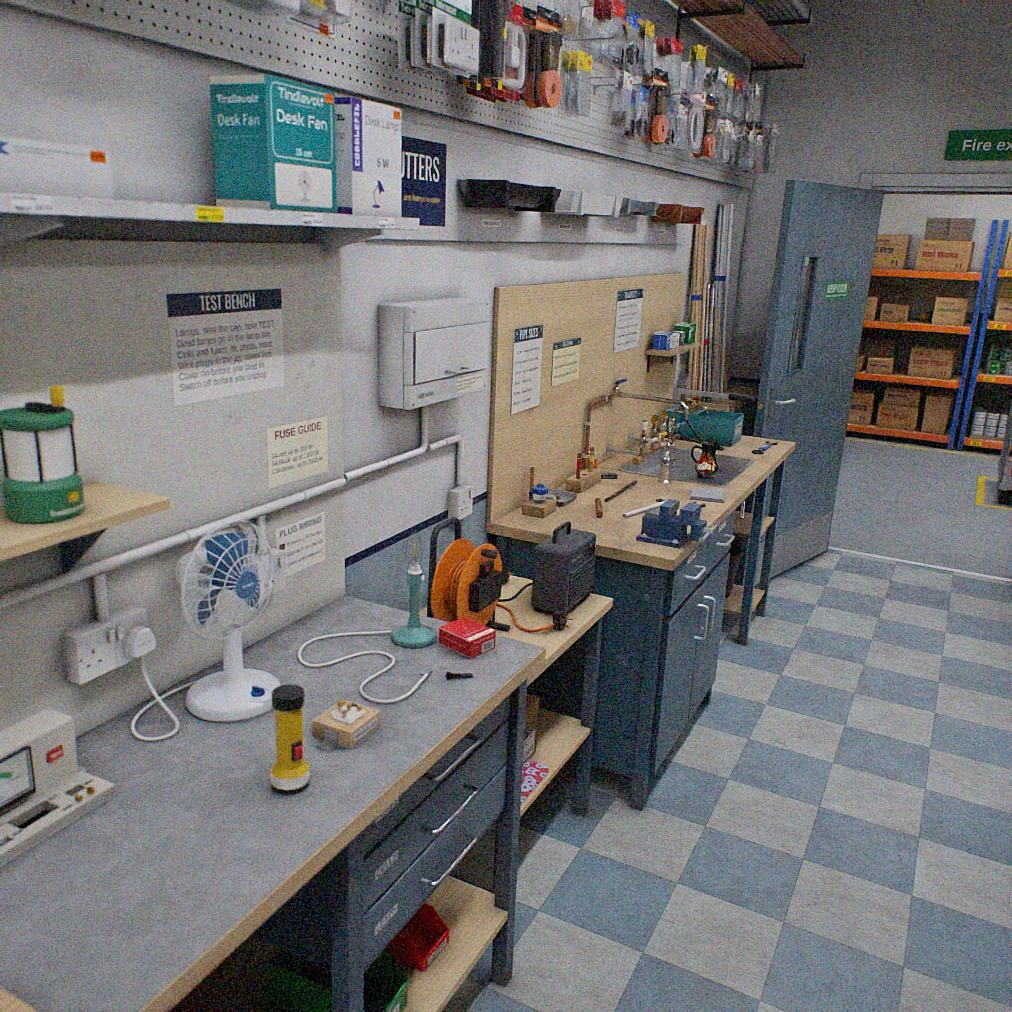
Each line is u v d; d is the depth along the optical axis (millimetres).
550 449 3259
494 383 2800
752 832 2881
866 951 2430
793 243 4309
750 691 3770
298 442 2003
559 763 2631
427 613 2364
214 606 1611
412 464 2479
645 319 3940
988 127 4647
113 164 1504
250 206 1591
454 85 2316
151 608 1709
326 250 1979
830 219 4525
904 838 2893
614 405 3778
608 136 3241
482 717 1786
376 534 2379
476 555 2308
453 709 1751
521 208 2716
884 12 4731
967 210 8328
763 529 4177
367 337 2198
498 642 2042
